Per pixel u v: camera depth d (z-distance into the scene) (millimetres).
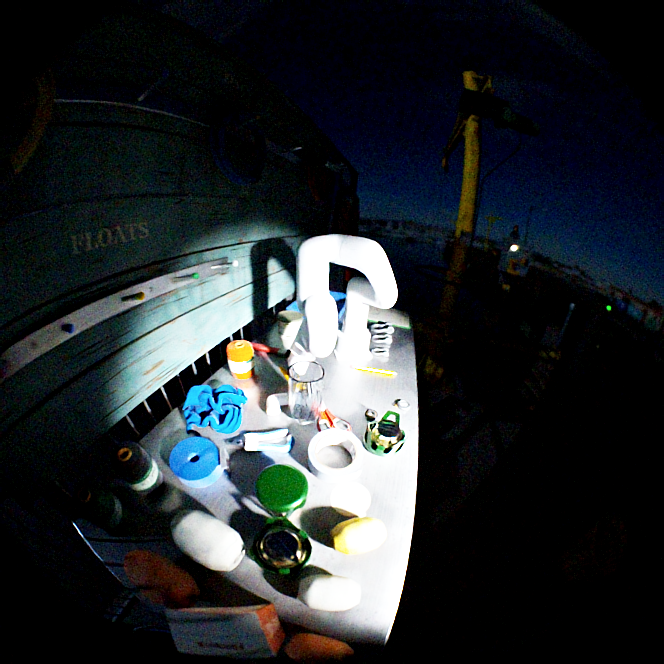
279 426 505
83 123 123
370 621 124
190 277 431
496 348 2377
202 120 359
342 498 350
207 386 539
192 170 414
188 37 160
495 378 2091
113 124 181
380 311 1221
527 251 1594
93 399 279
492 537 672
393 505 335
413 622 321
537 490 853
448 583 492
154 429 419
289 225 977
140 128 242
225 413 500
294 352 615
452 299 1770
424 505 962
